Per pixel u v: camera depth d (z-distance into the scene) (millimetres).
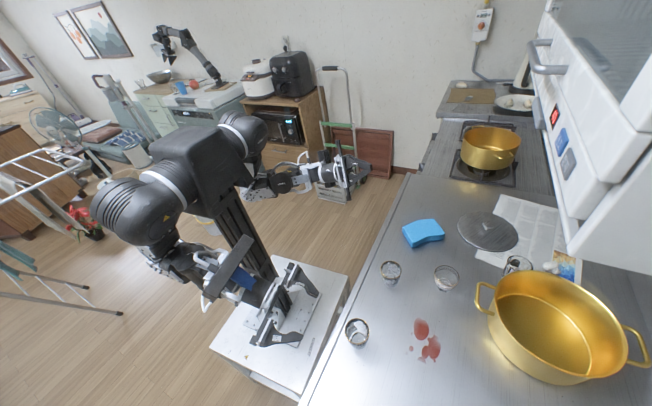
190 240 2054
